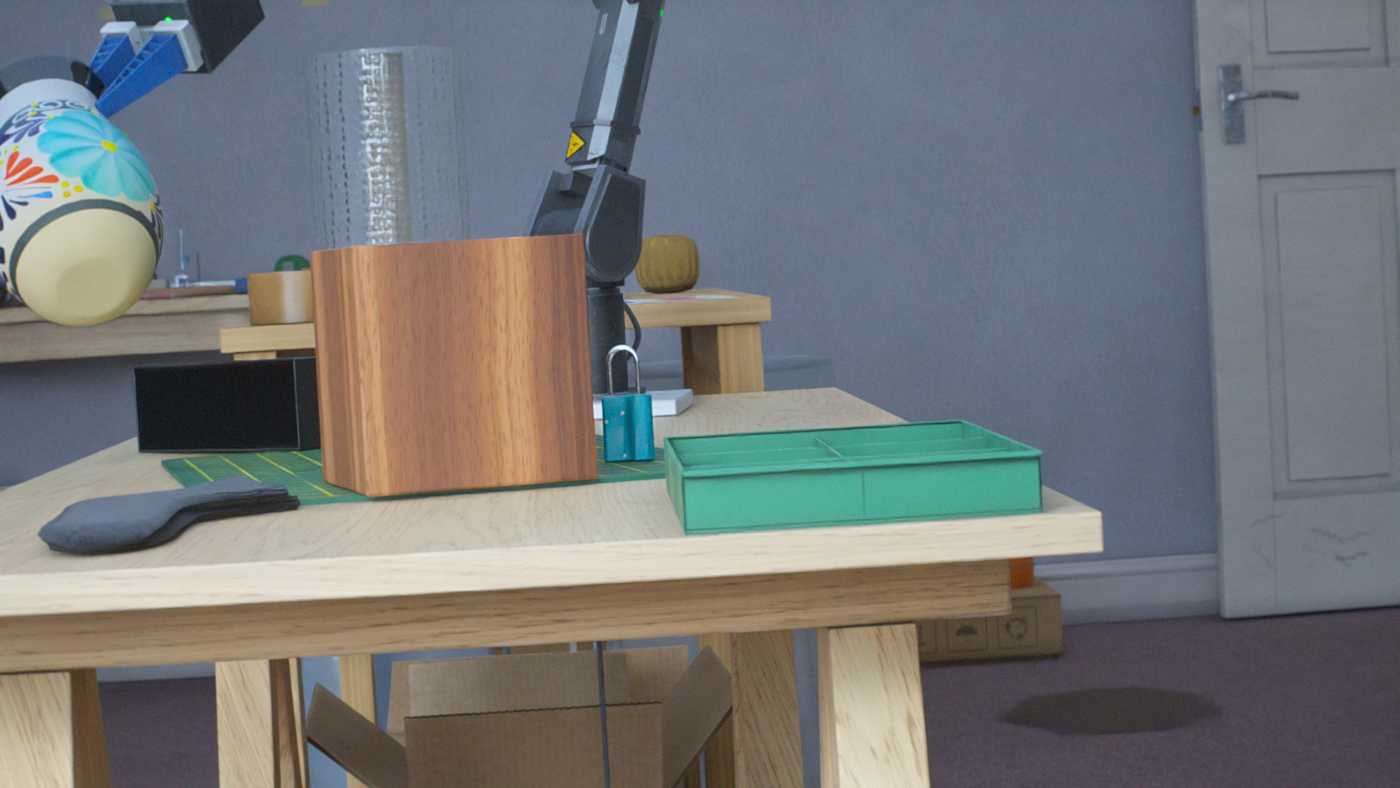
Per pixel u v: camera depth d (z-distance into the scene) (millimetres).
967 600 1366
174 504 1376
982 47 5407
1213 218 5302
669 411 2146
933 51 5404
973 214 5422
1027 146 5420
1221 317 5312
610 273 2188
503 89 5370
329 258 1543
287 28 5345
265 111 5351
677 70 5383
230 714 2187
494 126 5372
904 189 5414
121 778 4286
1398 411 5357
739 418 2073
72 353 4911
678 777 2631
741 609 1361
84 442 5364
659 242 3120
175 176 5349
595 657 3046
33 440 5360
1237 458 5327
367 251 1481
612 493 1465
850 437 1463
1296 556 5346
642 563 1213
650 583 1359
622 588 1358
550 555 1211
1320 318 5331
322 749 2597
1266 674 4681
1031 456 1228
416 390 1492
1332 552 5351
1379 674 4598
